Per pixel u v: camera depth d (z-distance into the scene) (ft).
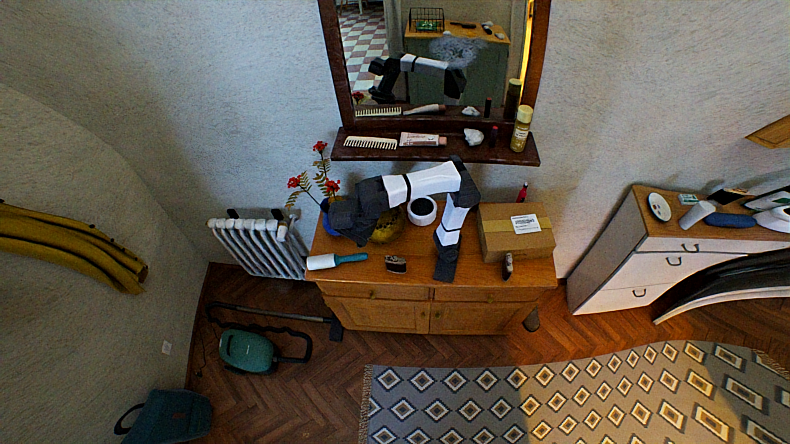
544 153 3.559
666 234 3.163
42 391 3.201
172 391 4.154
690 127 2.688
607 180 3.773
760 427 4.418
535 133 3.327
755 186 3.406
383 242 3.844
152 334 4.484
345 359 5.799
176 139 3.569
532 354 5.615
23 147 2.958
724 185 3.409
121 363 3.801
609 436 4.324
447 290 3.876
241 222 4.674
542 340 5.749
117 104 2.946
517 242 3.605
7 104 2.926
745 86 2.332
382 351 5.867
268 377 5.574
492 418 4.974
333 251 4.005
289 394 5.391
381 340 5.989
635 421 4.408
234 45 2.480
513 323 4.903
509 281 3.662
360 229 2.906
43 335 3.121
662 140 2.928
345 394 5.413
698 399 4.558
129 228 4.070
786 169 3.159
